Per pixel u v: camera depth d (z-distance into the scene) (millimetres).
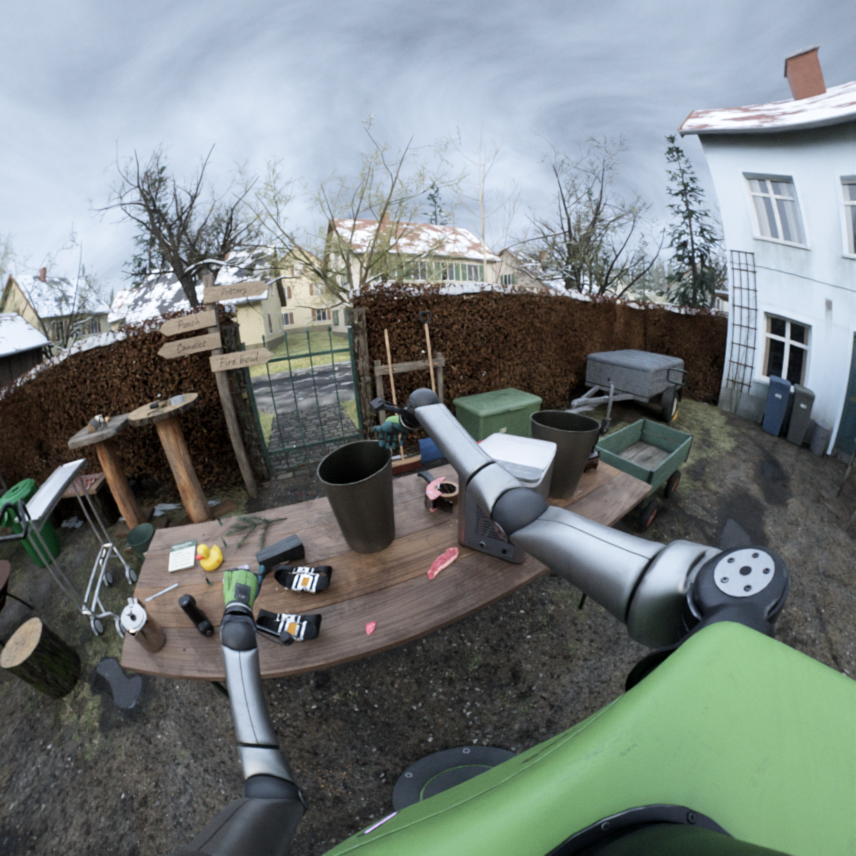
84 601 495
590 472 1181
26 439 930
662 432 2086
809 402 1609
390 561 803
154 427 2152
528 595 1363
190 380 2143
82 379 1476
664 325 4531
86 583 817
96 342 1492
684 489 1968
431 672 984
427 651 1095
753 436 2532
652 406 4016
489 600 651
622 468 1668
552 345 3854
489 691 865
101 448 1313
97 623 560
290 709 721
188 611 444
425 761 521
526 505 406
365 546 813
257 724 201
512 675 928
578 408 4122
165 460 2093
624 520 1799
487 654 1055
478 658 1039
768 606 60
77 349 1356
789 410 2220
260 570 558
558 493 1020
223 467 2478
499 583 701
